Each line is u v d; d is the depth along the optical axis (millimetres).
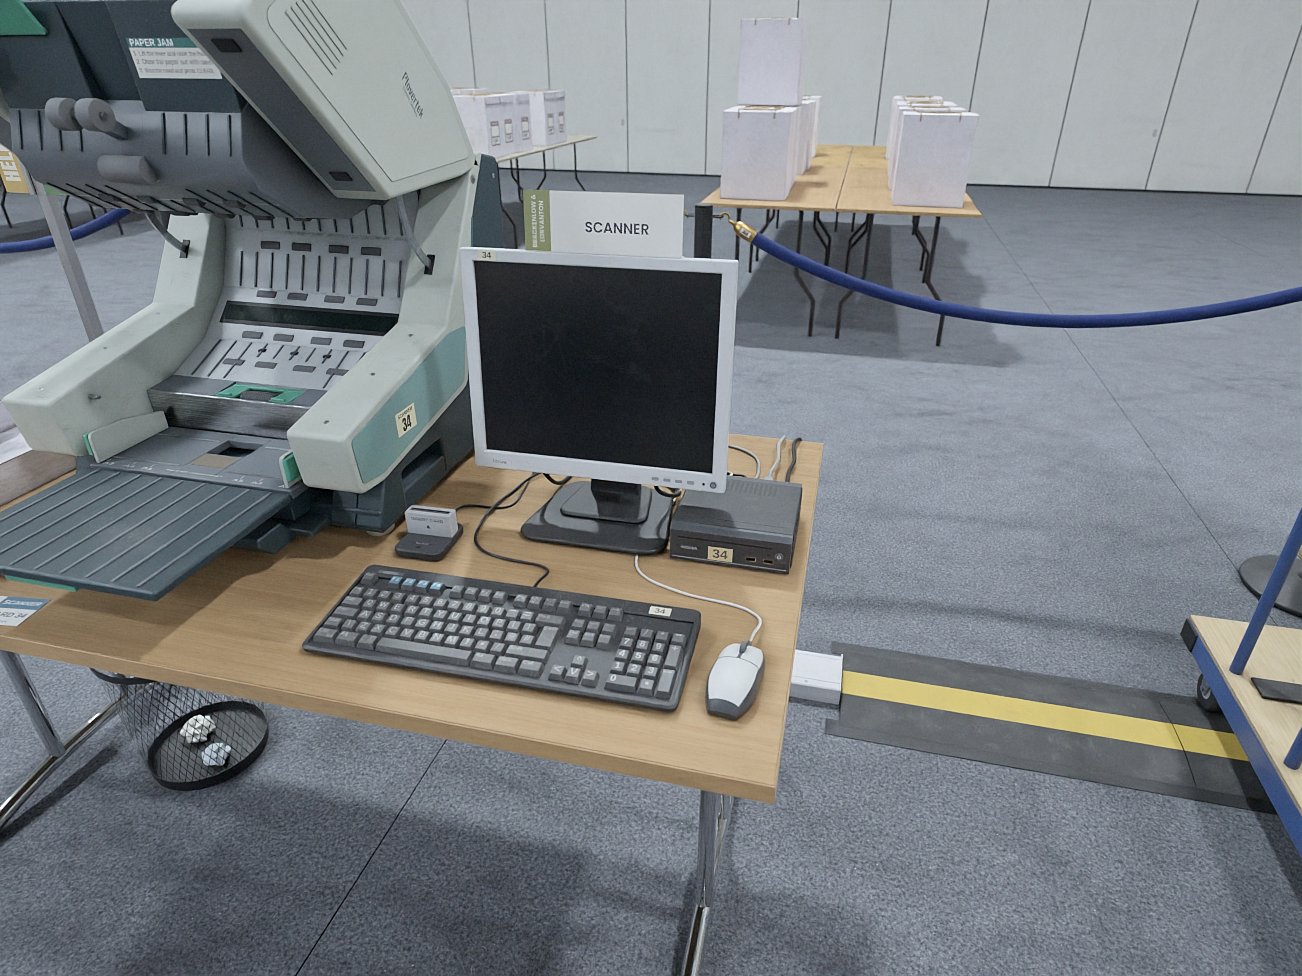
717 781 765
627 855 1495
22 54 913
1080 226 7471
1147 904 1412
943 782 1651
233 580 1045
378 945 1340
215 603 1001
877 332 4452
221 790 1624
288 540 1076
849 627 2106
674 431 1069
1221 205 8662
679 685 850
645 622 938
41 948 1333
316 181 1025
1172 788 1638
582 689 848
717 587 1037
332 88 879
